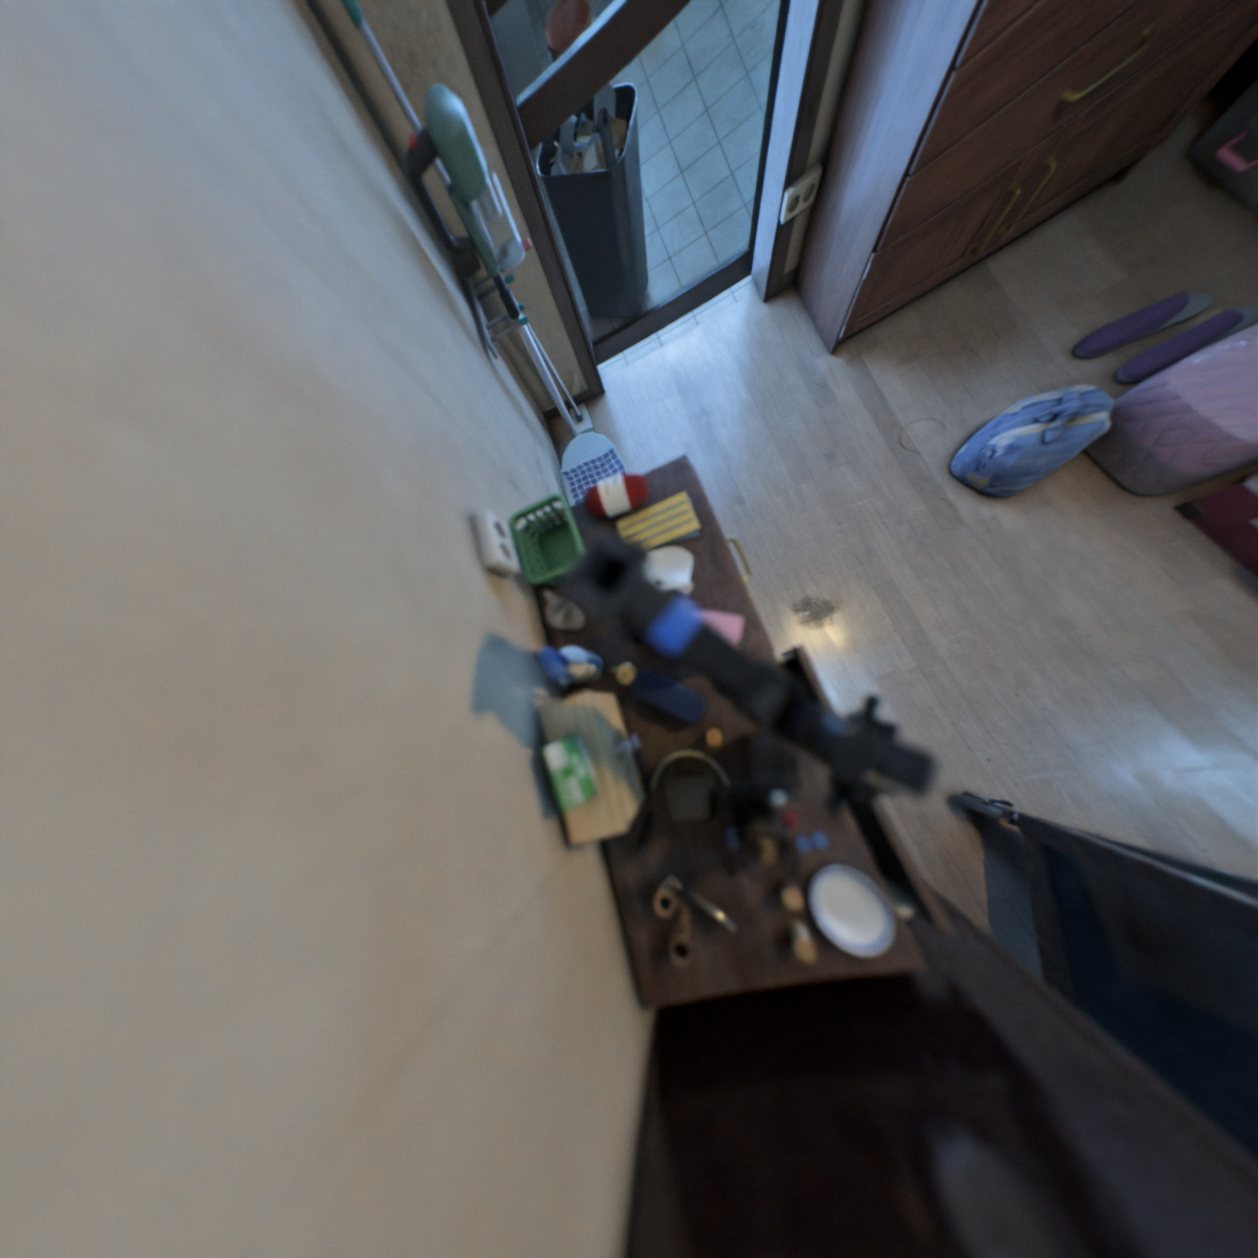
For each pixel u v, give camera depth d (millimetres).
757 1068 550
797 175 1423
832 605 1432
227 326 379
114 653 228
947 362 1507
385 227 846
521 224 1279
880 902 571
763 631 696
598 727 590
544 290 1443
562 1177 402
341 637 345
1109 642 1233
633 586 323
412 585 461
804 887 607
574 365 1730
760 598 1505
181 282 361
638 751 712
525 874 471
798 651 691
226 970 226
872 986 611
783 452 1600
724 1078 552
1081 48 1113
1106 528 1291
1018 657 1270
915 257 1376
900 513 1438
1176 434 1180
